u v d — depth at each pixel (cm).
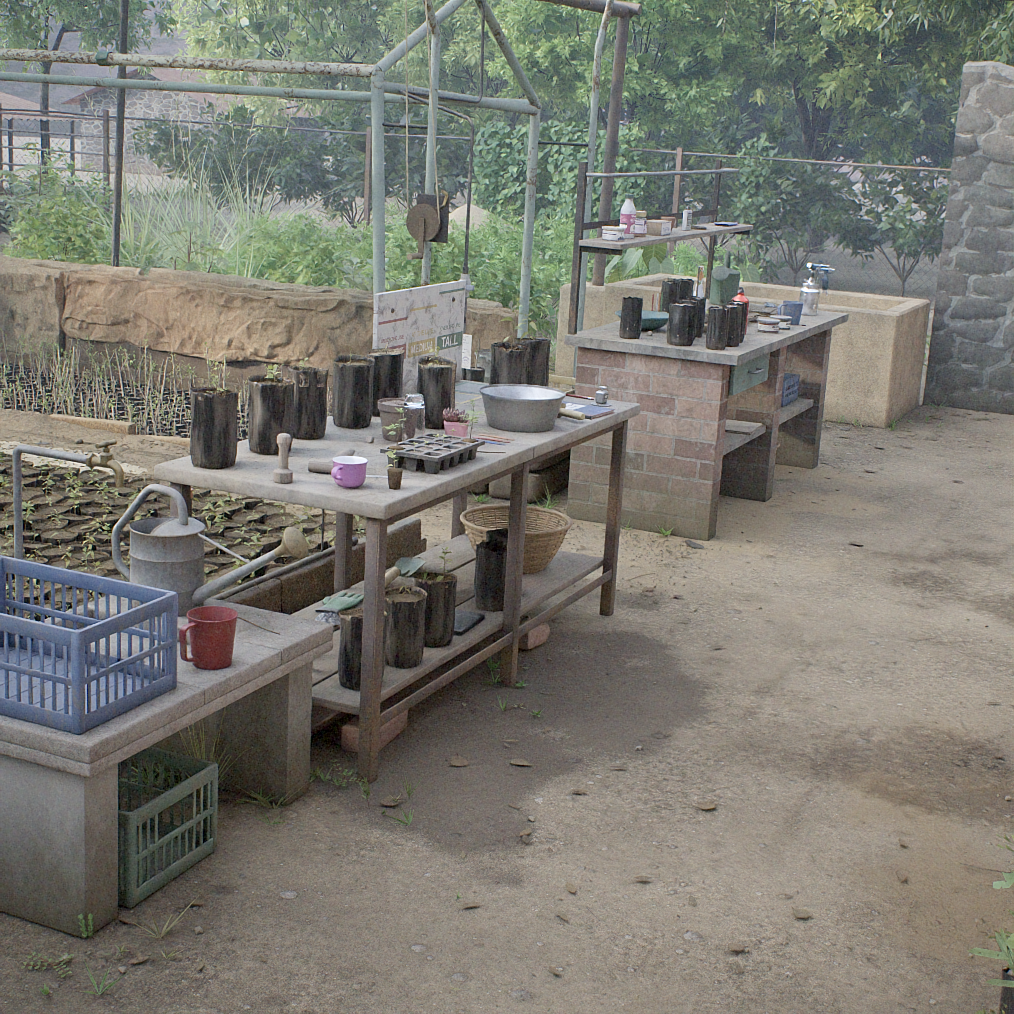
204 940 338.6
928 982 338.5
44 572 362.5
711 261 842.4
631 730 467.2
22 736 327.5
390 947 340.2
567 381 775.3
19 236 1257.0
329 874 370.1
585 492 699.3
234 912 350.8
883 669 532.6
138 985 320.6
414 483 420.8
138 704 341.8
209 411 419.1
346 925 348.0
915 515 746.4
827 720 484.6
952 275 1019.8
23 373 954.3
